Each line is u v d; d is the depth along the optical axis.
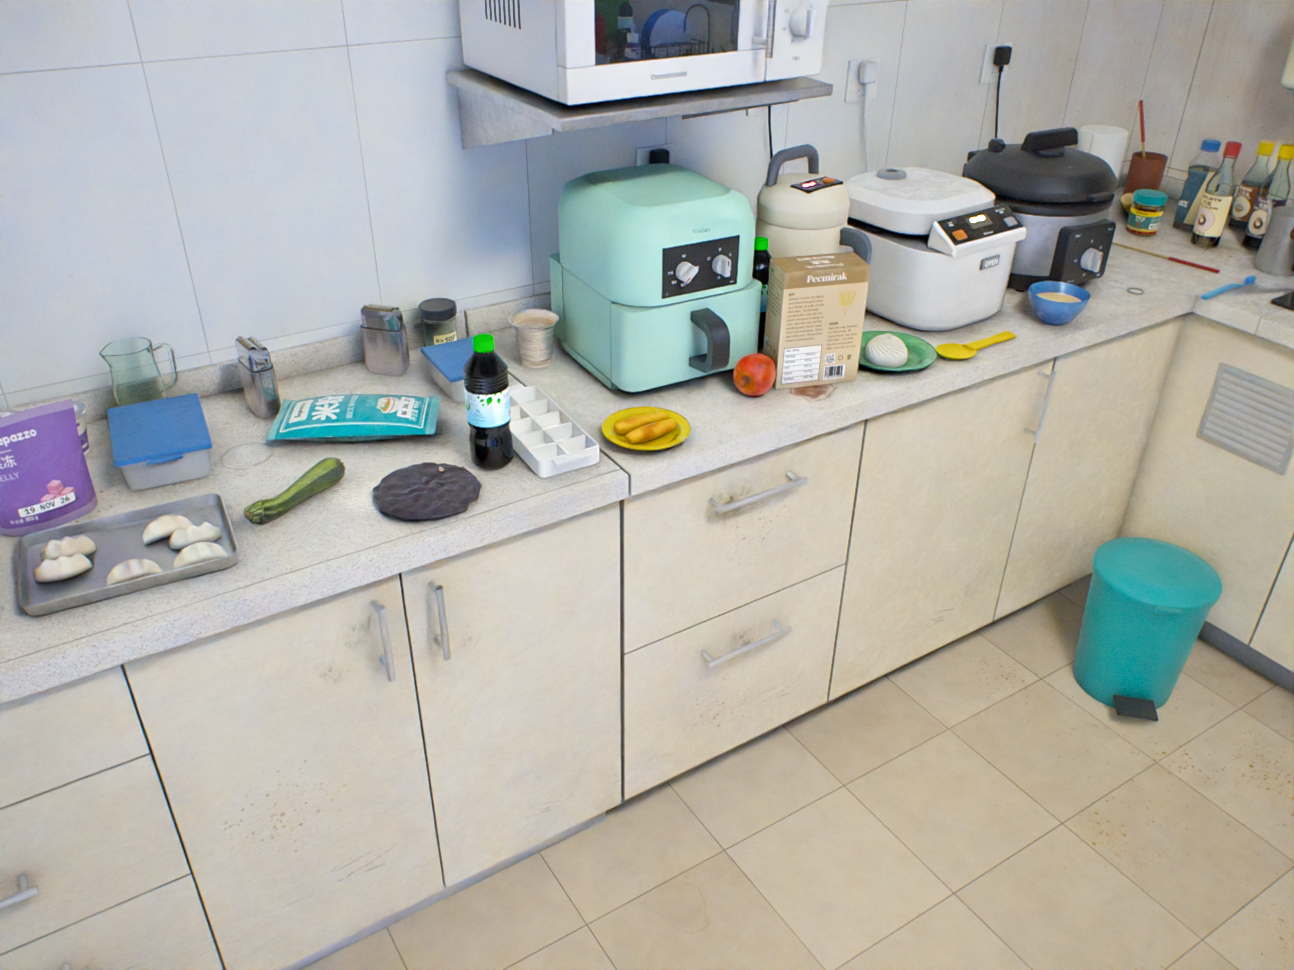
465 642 1.547
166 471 1.533
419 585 1.452
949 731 2.249
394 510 1.422
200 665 1.320
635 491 1.563
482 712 1.633
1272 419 2.148
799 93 1.640
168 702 1.319
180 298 1.661
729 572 1.807
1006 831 2.023
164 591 1.291
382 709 1.518
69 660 1.196
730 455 1.639
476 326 1.958
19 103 1.430
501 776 1.725
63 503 1.403
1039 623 2.564
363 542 1.386
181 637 1.261
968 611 2.321
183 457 1.568
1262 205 2.383
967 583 2.263
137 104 1.507
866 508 1.939
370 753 1.545
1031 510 2.270
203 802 1.420
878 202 1.962
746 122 2.100
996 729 2.256
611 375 1.748
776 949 1.802
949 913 1.866
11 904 1.286
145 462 1.554
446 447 1.604
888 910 1.870
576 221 1.711
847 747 2.205
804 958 1.788
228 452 1.582
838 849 1.982
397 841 1.661
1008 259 1.986
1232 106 2.604
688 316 1.698
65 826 1.320
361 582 1.367
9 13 1.379
